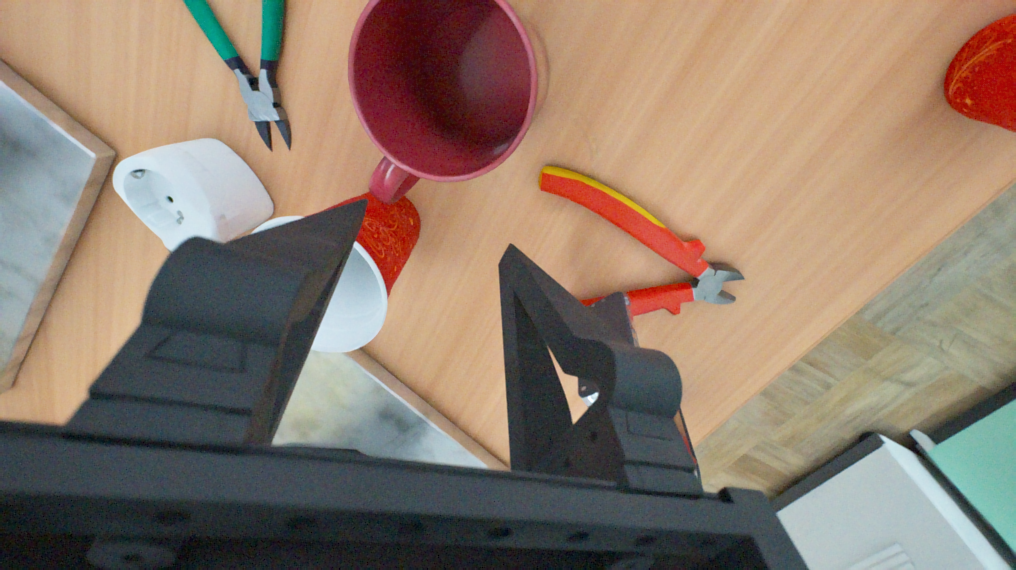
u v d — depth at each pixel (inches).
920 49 8.84
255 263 2.76
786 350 12.51
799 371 47.78
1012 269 39.60
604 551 3.47
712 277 11.29
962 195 9.98
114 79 11.57
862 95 9.33
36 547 2.37
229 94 11.31
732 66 9.41
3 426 2.03
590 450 3.68
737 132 10.01
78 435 2.05
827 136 9.79
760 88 9.53
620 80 9.85
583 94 10.10
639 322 12.78
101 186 13.11
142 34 10.91
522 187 11.36
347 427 15.79
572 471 3.84
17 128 11.87
